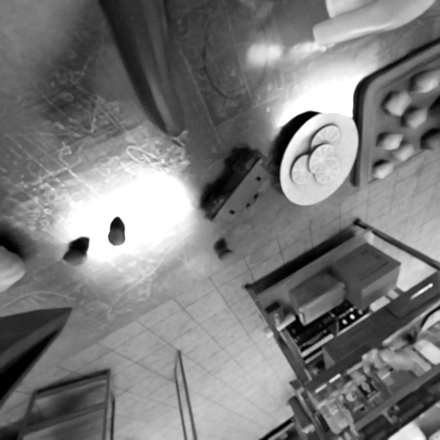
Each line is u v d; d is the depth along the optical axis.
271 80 0.243
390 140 0.321
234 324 1.984
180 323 1.673
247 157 0.255
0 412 1.432
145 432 2.460
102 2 0.145
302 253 1.812
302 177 0.319
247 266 1.625
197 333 1.832
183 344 1.837
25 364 0.061
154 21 0.153
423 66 0.299
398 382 5.402
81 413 1.390
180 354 1.827
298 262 1.859
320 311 1.702
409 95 0.316
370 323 1.213
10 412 1.468
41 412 1.591
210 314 1.762
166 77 0.175
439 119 0.369
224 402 2.928
